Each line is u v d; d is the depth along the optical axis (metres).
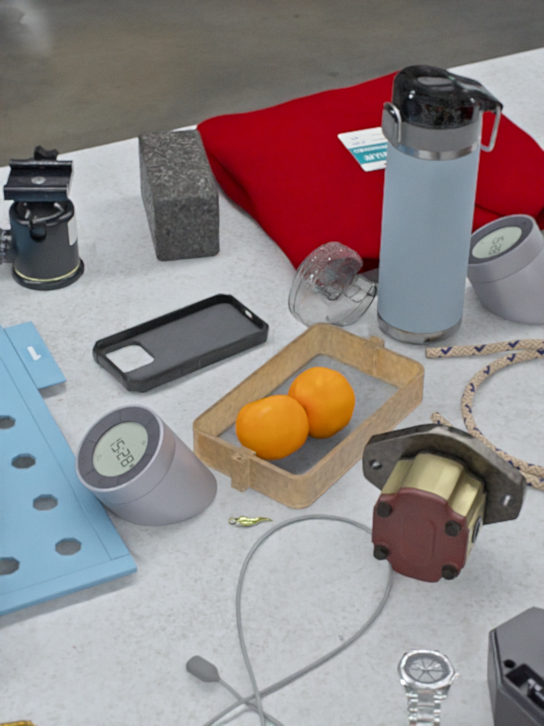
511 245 1.435
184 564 1.203
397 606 1.167
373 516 1.167
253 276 1.521
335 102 1.724
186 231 1.523
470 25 4.066
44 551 1.197
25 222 1.461
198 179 1.526
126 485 1.190
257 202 1.577
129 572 1.183
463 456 1.170
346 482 1.279
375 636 1.143
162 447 1.199
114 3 4.174
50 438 1.305
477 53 3.934
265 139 1.657
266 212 1.559
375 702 1.093
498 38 4.004
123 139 3.578
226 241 1.572
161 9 4.144
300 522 1.241
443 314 1.404
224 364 1.407
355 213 1.537
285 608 1.166
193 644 1.137
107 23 4.074
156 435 1.206
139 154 1.602
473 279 1.453
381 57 3.916
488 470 1.168
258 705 1.082
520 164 1.617
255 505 1.257
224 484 1.277
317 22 4.080
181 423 1.340
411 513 1.149
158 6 4.159
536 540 1.224
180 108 3.698
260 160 1.621
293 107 1.714
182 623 1.153
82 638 1.141
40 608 1.165
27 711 1.087
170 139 1.591
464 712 1.086
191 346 1.420
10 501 1.243
